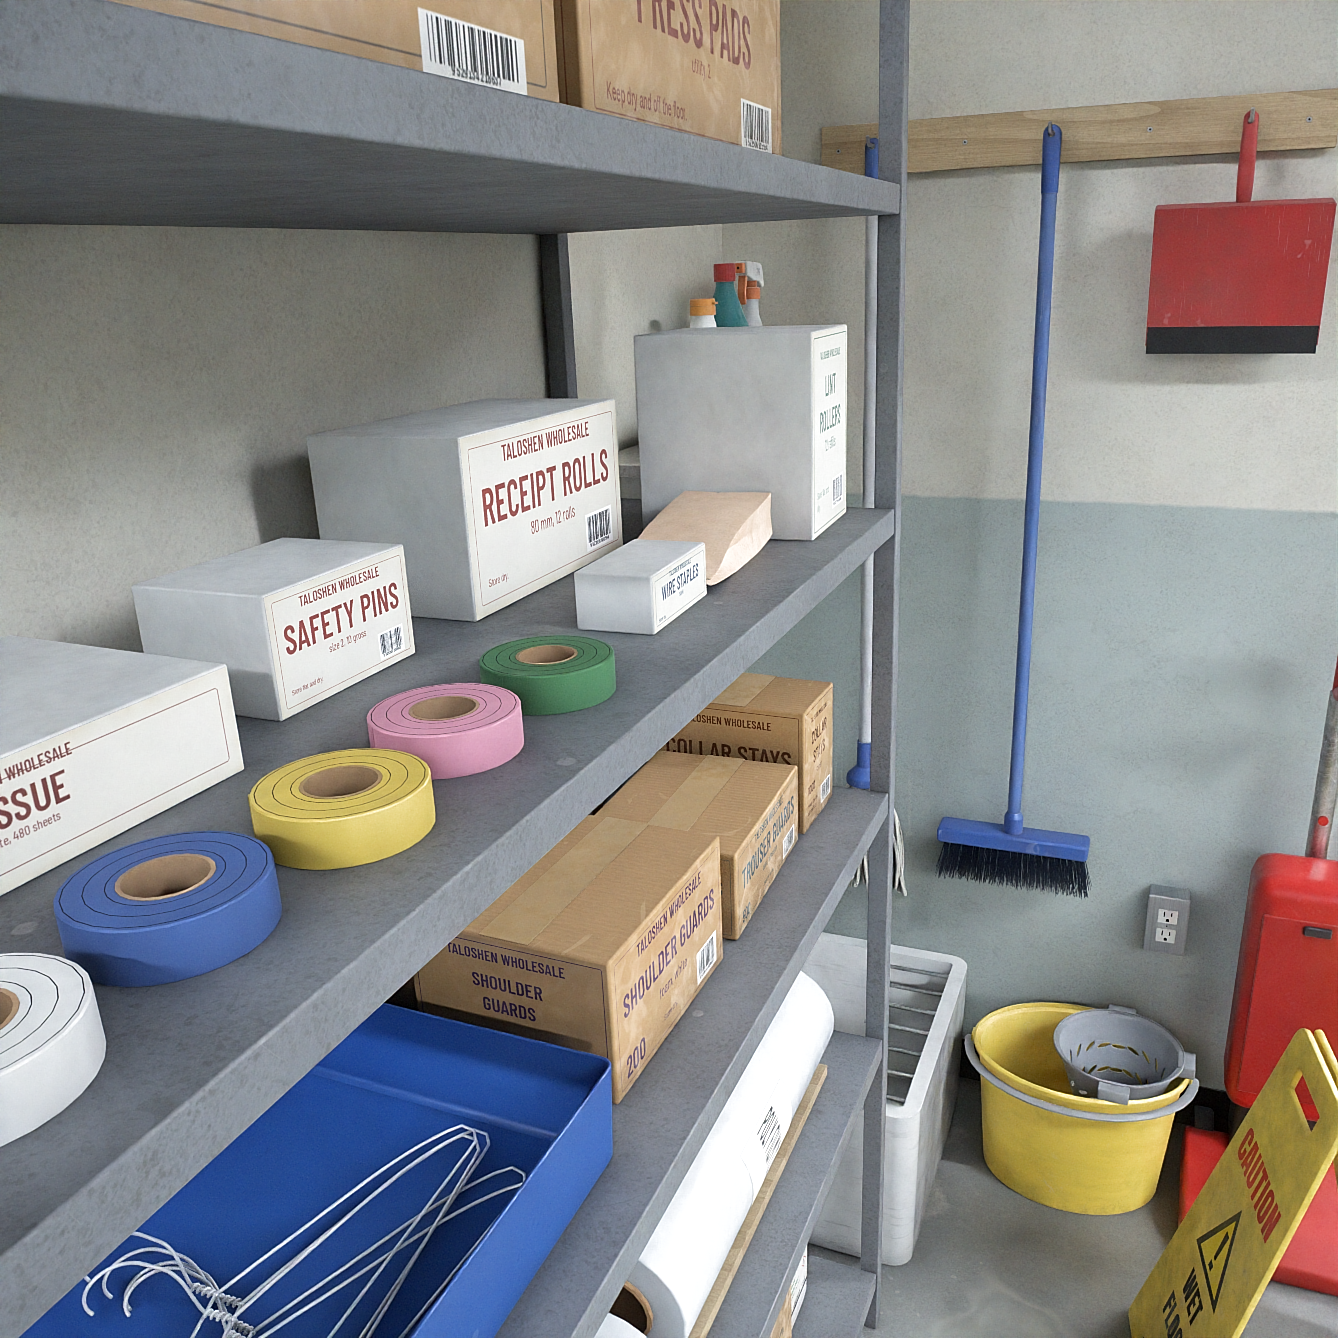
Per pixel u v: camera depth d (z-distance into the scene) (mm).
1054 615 2059
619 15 751
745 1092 1359
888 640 1478
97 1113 420
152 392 959
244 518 1070
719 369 1244
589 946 958
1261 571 1904
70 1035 424
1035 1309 1872
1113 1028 2144
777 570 1150
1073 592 2034
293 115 429
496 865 617
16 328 839
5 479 843
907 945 2384
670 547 1040
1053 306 1902
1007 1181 2124
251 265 1047
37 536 872
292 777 638
